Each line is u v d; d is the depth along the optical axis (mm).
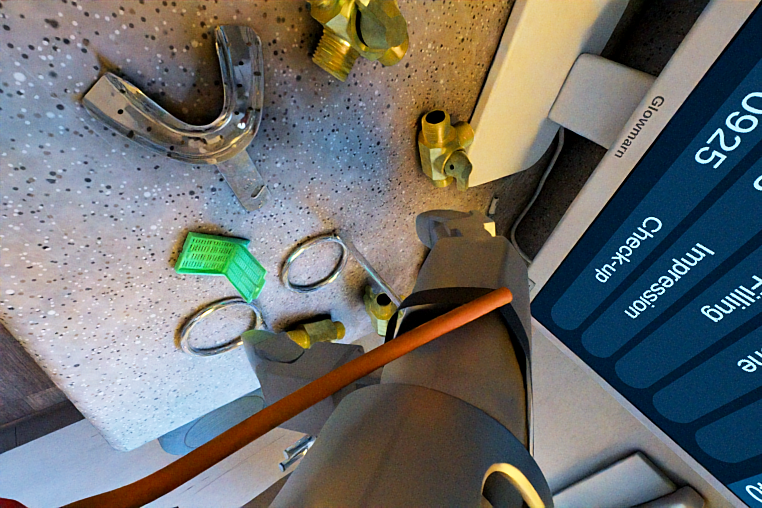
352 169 256
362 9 147
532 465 71
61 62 131
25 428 1293
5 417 1264
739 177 231
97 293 200
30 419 1316
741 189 232
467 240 133
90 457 1274
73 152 151
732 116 226
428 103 258
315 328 344
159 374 274
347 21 158
